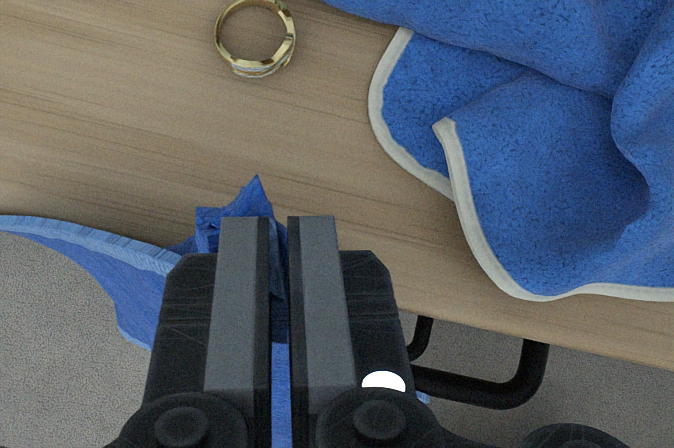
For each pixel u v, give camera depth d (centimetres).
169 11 20.4
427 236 20.8
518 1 18.6
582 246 18.9
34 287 107.3
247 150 20.3
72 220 19.6
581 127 20.6
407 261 20.6
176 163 20.1
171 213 19.9
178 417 7.4
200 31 20.4
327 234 10.7
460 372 114.0
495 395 28.8
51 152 19.7
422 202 20.8
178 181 20.0
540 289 18.9
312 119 20.6
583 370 116.5
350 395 7.9
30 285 107.2
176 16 20.4
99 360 107.6
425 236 20.8
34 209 19.5
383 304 10.0
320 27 20.9
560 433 7.6
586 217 20.2
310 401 8.3
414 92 20.9
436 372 28.8
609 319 21.2
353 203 20.6
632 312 21.3
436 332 114.1
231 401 8.2
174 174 20.0
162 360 9.0
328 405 7.8
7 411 105.4
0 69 19.7
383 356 9.2
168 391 8.6
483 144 19.5
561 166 20.4
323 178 20.5
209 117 20.3
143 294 16.4
